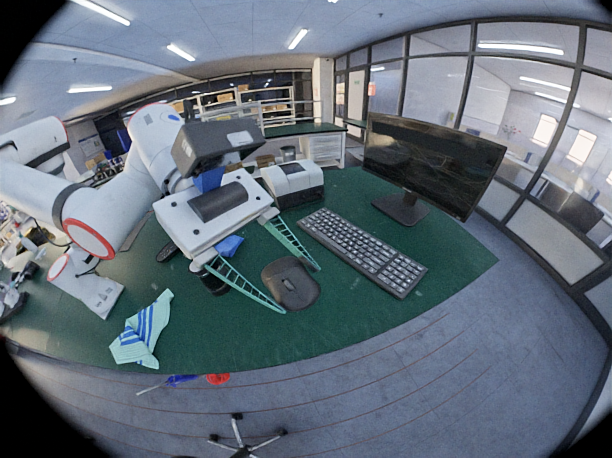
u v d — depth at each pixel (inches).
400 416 17.45
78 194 3.52
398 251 20.18
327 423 17.13
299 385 25.01
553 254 40.63
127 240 20.29
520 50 36.59
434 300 15.39
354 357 31.09
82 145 99.29
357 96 140.20
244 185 7.92
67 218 2.73
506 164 90.56
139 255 18.34
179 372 7.92
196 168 4.25
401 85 90.06
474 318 35.60
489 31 33.40
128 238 20.70
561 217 36.81
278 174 25.18
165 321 11.67
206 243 5.93
